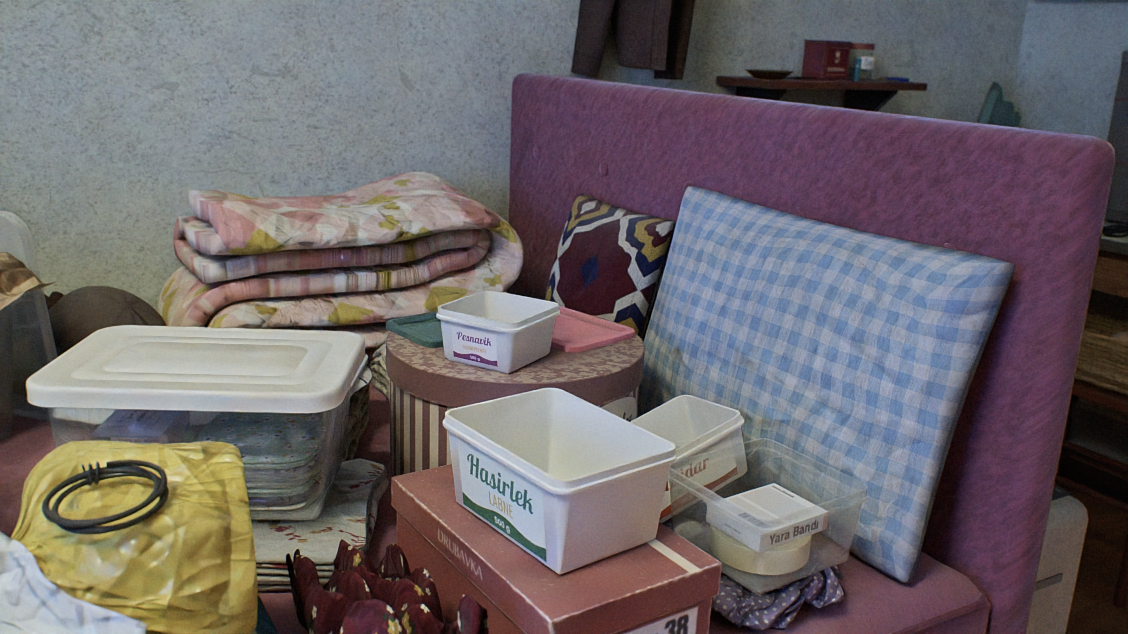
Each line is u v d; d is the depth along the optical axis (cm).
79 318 143.5
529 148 193.6
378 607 80.2
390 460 130.6
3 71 156.9
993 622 111.5
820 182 127.3
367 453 135.7
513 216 202.4
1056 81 268.0
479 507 94.2
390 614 79.7
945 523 115.6
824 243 118.6
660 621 87.4
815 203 128.5
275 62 177.3
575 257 162.3
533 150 191.7
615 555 90.0
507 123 203.2
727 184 143.2
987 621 110.9
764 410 119.7
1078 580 220.6
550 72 205.2
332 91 183.7
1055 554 129.5
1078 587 217.7
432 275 171.2
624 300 152.9
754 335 122.2
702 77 224.6
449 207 168.8
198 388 96.9
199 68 171.2
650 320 146.3
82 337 142.7
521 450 102.2
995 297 101.9
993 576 110.6
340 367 104.5
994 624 111.5
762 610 98.1
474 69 196.6
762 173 136.6
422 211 166.3
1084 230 99.1
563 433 102.7
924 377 104.8
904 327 106.3
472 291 171.0
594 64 202.3
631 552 90.6
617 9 200.0
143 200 172.1
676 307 136.7
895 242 112.7
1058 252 100.1
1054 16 266.6
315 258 160.5
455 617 95.6
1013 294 104.8
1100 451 241.0
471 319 116.1
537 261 195.5
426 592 87.9
